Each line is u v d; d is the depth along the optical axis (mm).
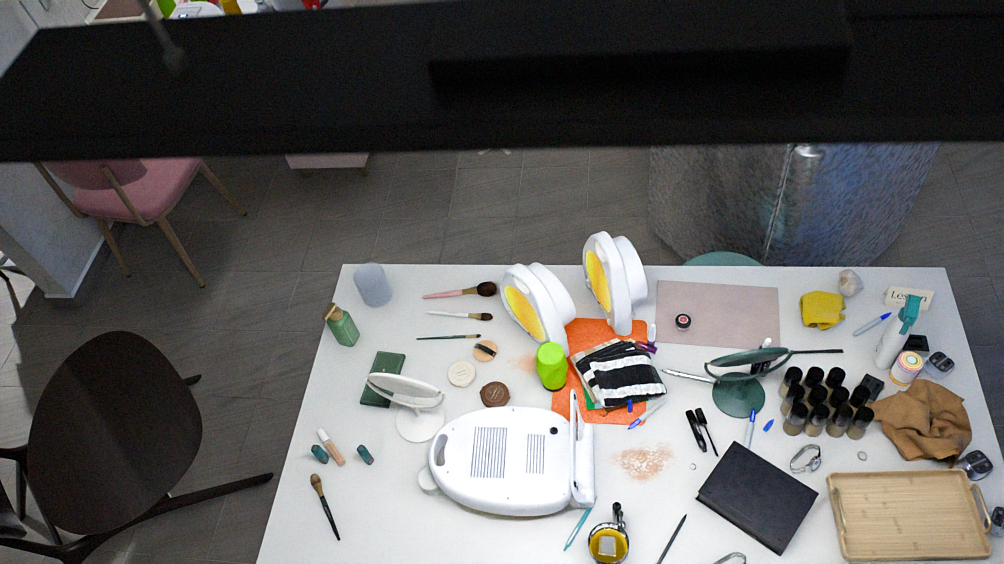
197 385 2819
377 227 3194
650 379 1692
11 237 2782
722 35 547
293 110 596
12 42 2761
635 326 1830
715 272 1901
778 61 541
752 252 2392
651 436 1655
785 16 552
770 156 2062
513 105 563
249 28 679
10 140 627
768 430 1627
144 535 2476
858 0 588
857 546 1453
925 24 560
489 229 3103
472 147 578
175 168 2876
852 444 1582
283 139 592
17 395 2903
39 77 679
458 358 1846
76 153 632
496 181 3268
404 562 1557
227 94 621
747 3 567
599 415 1699
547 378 1686
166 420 2307
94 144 620
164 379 2397
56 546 2137
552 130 554
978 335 2518
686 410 1682
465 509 1610
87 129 619
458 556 1550
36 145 629
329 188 3382
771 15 555
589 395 1718
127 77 658
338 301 2005
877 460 1554
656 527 1533
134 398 2386
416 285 2003
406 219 3201
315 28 664
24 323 3131
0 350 3056
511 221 3114
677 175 2548
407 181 3342
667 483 1586
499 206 3175
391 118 573
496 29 589
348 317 1847
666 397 1708
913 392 1618
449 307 1944
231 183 3492
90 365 2464
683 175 2515
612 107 547
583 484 1563
